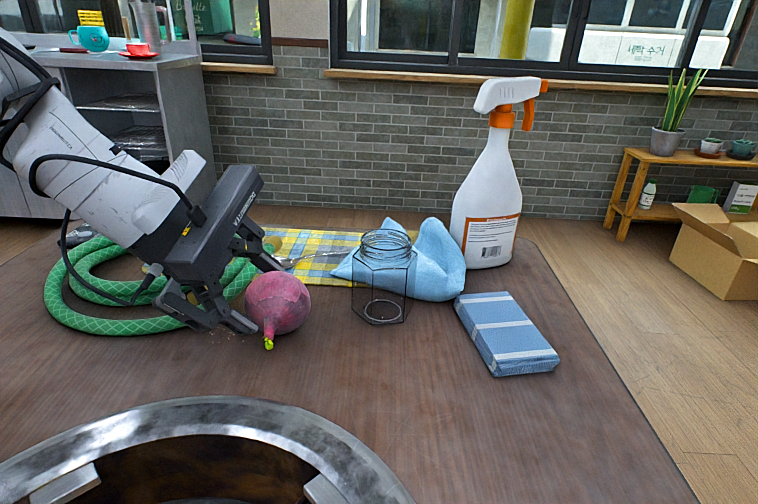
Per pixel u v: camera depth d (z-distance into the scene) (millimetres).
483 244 645
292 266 633
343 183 2681
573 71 2425
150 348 481
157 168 2254
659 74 2421
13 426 385
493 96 561
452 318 555
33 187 364
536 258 709
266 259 510
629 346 1665
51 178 361
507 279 646
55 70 1868
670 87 2235
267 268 520
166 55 2137
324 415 411
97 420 393
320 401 426
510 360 460
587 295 1972
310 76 2402
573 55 2386
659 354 1632
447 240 639
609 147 2547
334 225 2519
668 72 2415
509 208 631
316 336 512
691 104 2428
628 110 2450
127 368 453
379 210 2746
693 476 1186
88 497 375
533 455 382
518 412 424
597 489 357
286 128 2537
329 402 425
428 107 2465
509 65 2416
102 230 395
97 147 376
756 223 2222
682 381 1510
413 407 424
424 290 568
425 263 591
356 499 338
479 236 637
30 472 346
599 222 2728
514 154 2577
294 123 2521
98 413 402
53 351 471
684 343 1696
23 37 2238
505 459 378
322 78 2406
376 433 396
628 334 1731
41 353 467
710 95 2404
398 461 371
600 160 2583
